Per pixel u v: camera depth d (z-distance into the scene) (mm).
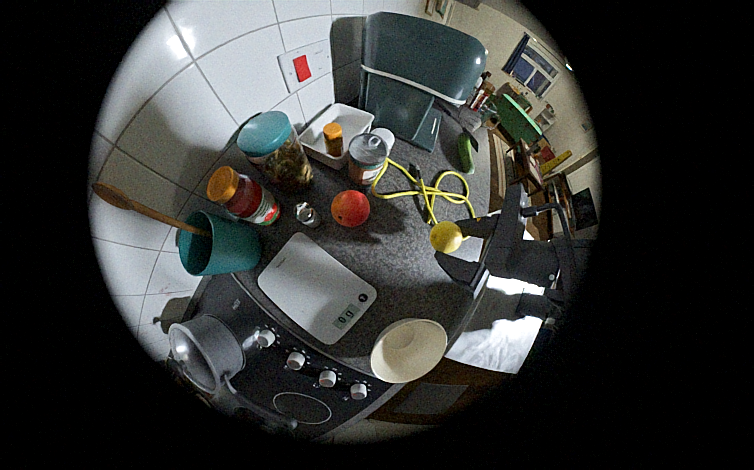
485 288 187
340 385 128
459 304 199
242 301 210
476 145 331
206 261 178
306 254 251
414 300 218
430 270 242
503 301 159
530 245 75
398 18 131
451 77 168
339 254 267
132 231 66
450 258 173
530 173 895
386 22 145
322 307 208
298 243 260
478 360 99
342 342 186
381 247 270
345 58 307
